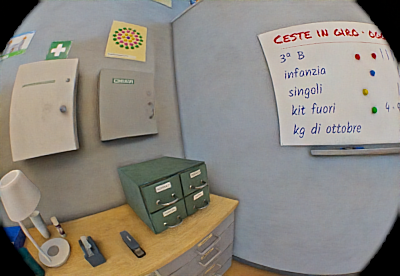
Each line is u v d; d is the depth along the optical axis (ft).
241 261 2.457
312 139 1.366
